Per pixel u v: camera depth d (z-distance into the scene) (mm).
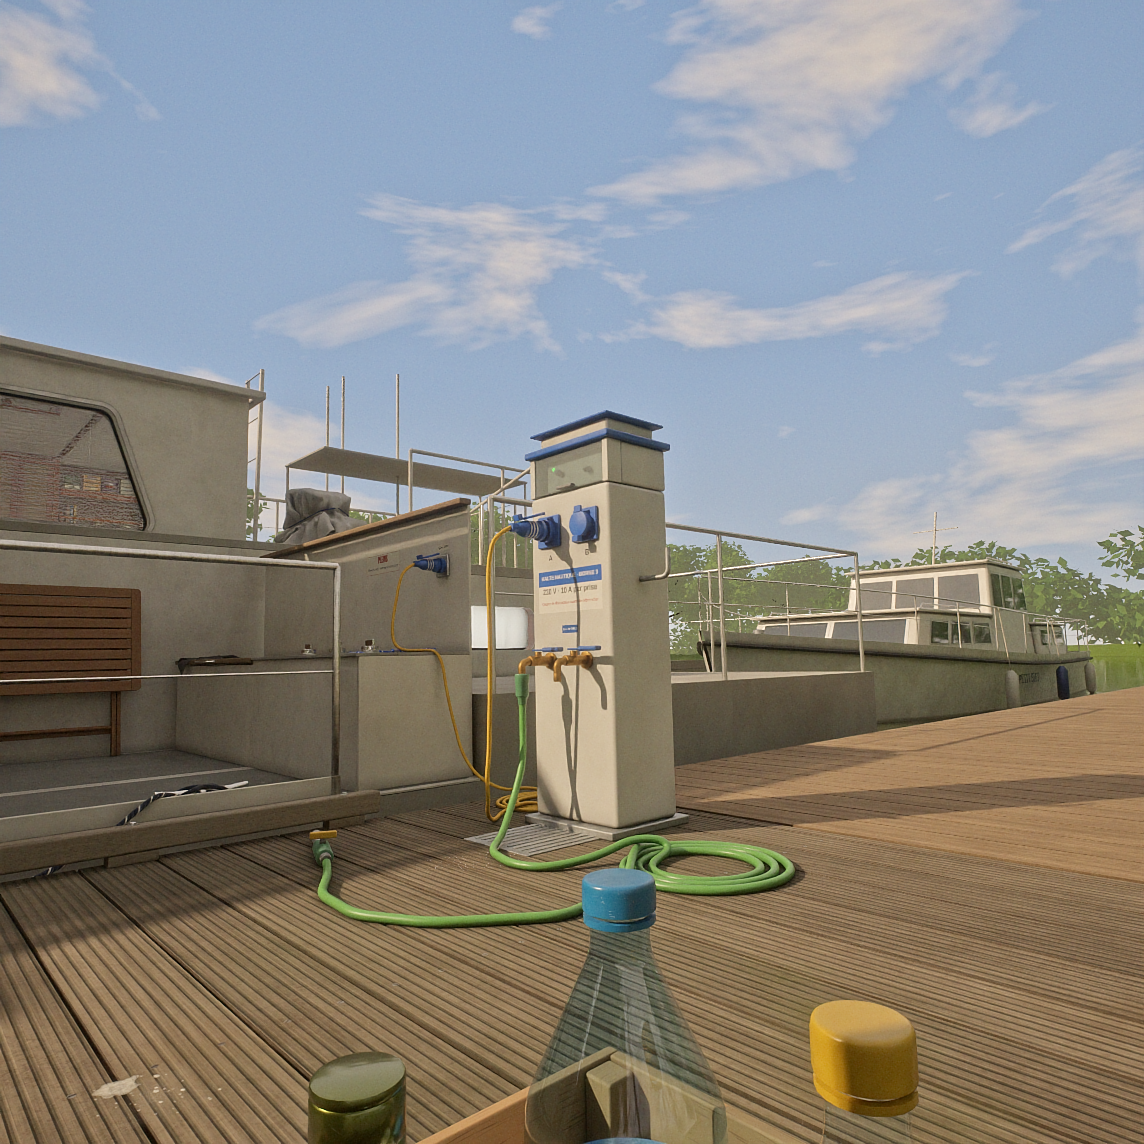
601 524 1910
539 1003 956
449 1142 366
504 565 6014
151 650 4032
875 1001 941
